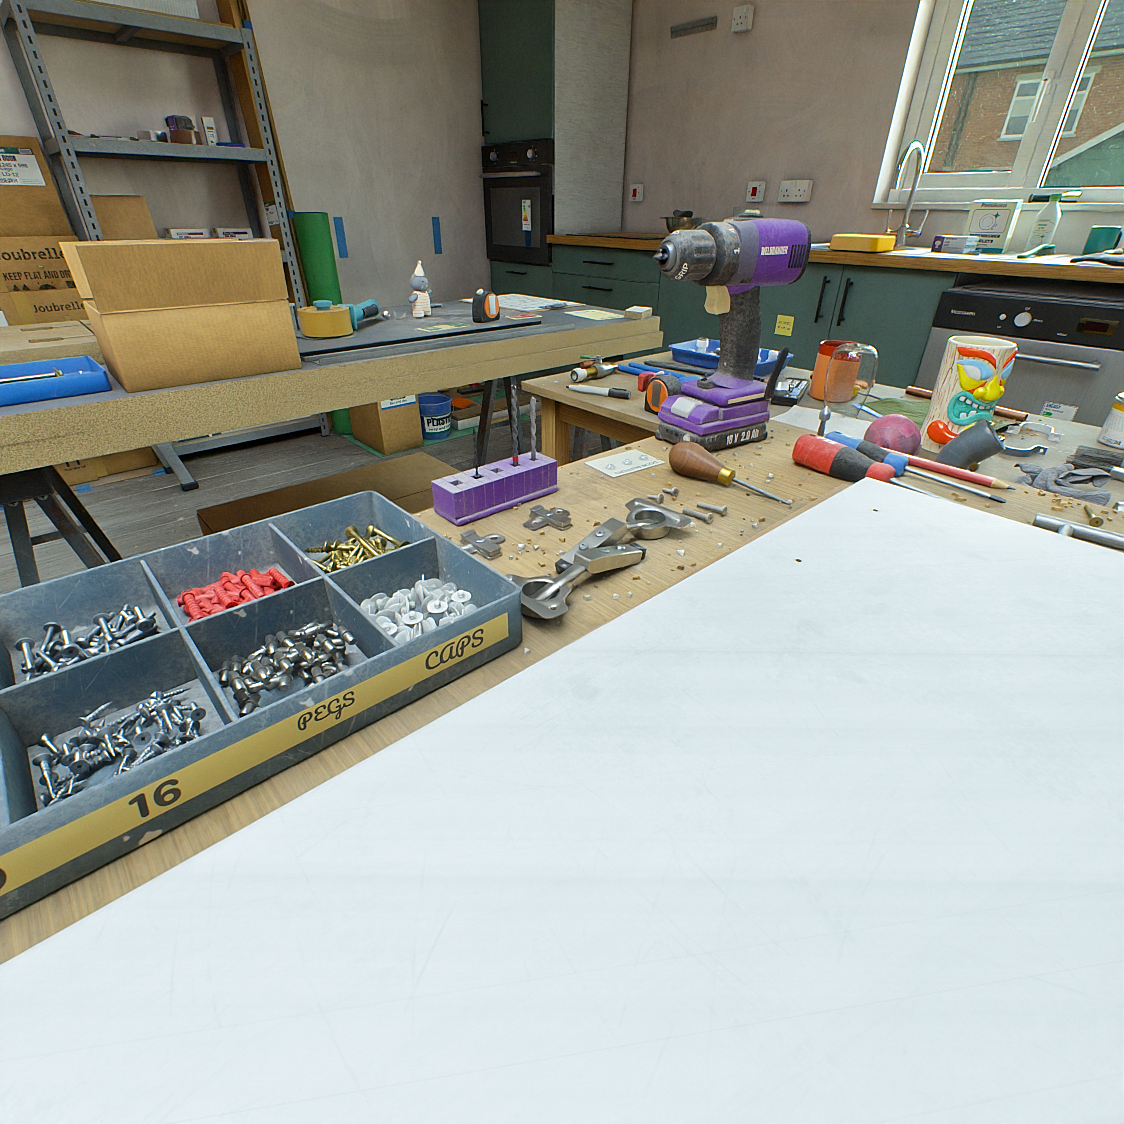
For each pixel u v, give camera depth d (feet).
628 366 4.441
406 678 1.065
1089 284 7.297
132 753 0.961
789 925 0.700
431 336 4.182
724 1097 0.564
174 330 2.944
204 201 8.977
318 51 9.204
